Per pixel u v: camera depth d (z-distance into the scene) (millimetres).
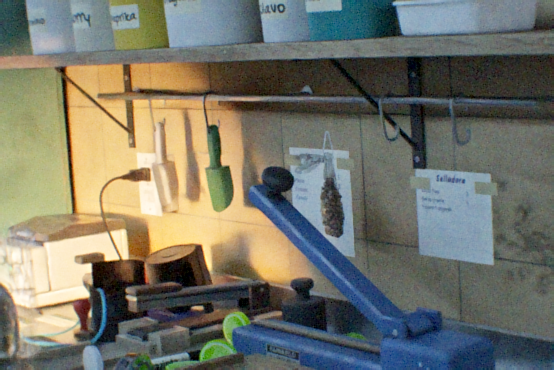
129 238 2575
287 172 1775
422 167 1862
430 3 1538
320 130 2048
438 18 1532
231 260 2296
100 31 2222
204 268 2219
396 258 1943
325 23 1657
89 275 2129
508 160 1733
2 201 2612
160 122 2284
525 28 1536
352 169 1994
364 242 1998
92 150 2650
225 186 2149
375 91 1931
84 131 2667
